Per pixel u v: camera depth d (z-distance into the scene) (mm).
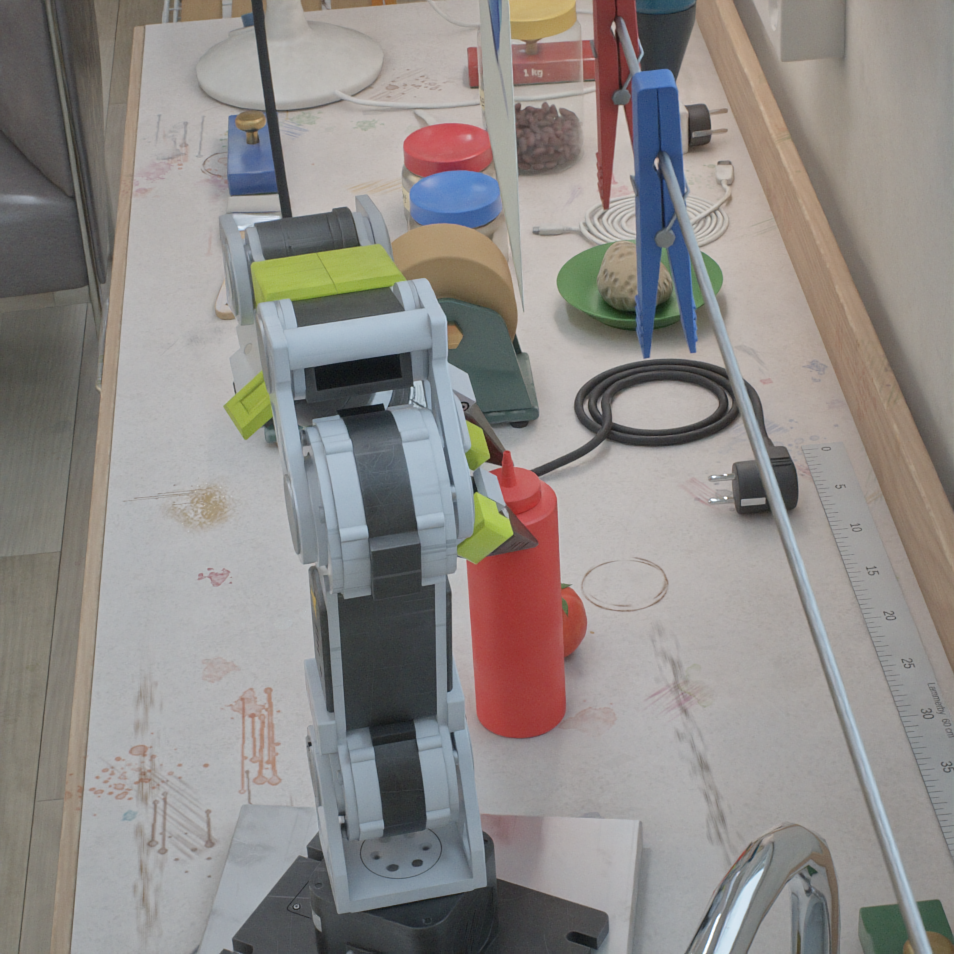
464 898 1260
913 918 358
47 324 3742
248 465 1760
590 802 1438
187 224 2078
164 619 1611
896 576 1606
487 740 1490
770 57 2158
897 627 1557
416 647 1172
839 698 401
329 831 1229
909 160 1651
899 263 1711
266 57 1516
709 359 1847
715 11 2241
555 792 1447
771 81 2164
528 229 2036
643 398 1806
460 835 1279
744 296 1923
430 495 1068
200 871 1407
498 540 1320
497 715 1483
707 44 2309
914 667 1523
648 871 1386
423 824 1234
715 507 1683
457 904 1253
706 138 2125
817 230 1859
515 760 1473
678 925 1349
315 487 1078
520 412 1774
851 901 1357
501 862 1372
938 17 1535
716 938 926
